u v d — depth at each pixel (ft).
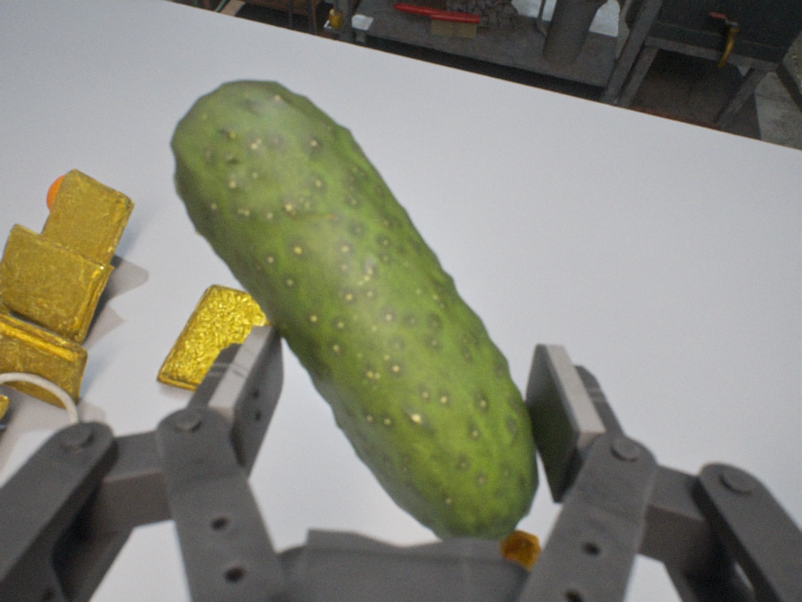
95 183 1.656
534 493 0.455
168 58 2.408
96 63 2.358
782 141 5.953
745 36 5.115
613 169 2.193
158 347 1.637
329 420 1.546
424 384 0.390
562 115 2.362
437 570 0.254
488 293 1.821
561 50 5.336
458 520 0.414
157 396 1.553
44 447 0.307
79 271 1.577
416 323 0.392
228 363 0.421
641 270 1.916
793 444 1.593
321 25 6.623
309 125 0.400
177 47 2.456
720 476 0.316
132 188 1.978
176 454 0.308
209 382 0.398
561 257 1.926
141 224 1.890
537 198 2.078
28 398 1.526
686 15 5.108
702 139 2.332
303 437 1.514
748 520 0.288
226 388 0.371
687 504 0.317
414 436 0.396
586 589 0.228
